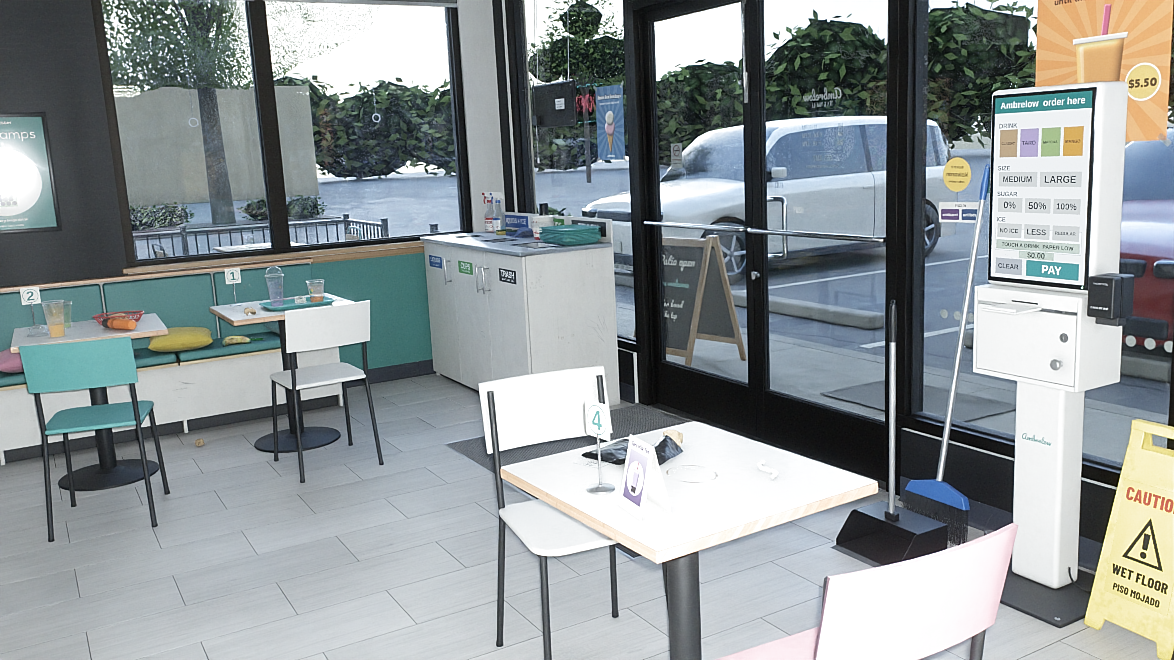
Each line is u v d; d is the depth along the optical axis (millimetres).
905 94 3795
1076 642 2882
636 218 5536
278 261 6130
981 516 3716
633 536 1912
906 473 4016
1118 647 2845
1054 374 2986
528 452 4929
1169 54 2979
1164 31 2983
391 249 6544
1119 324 2871
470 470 4693
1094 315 2861
